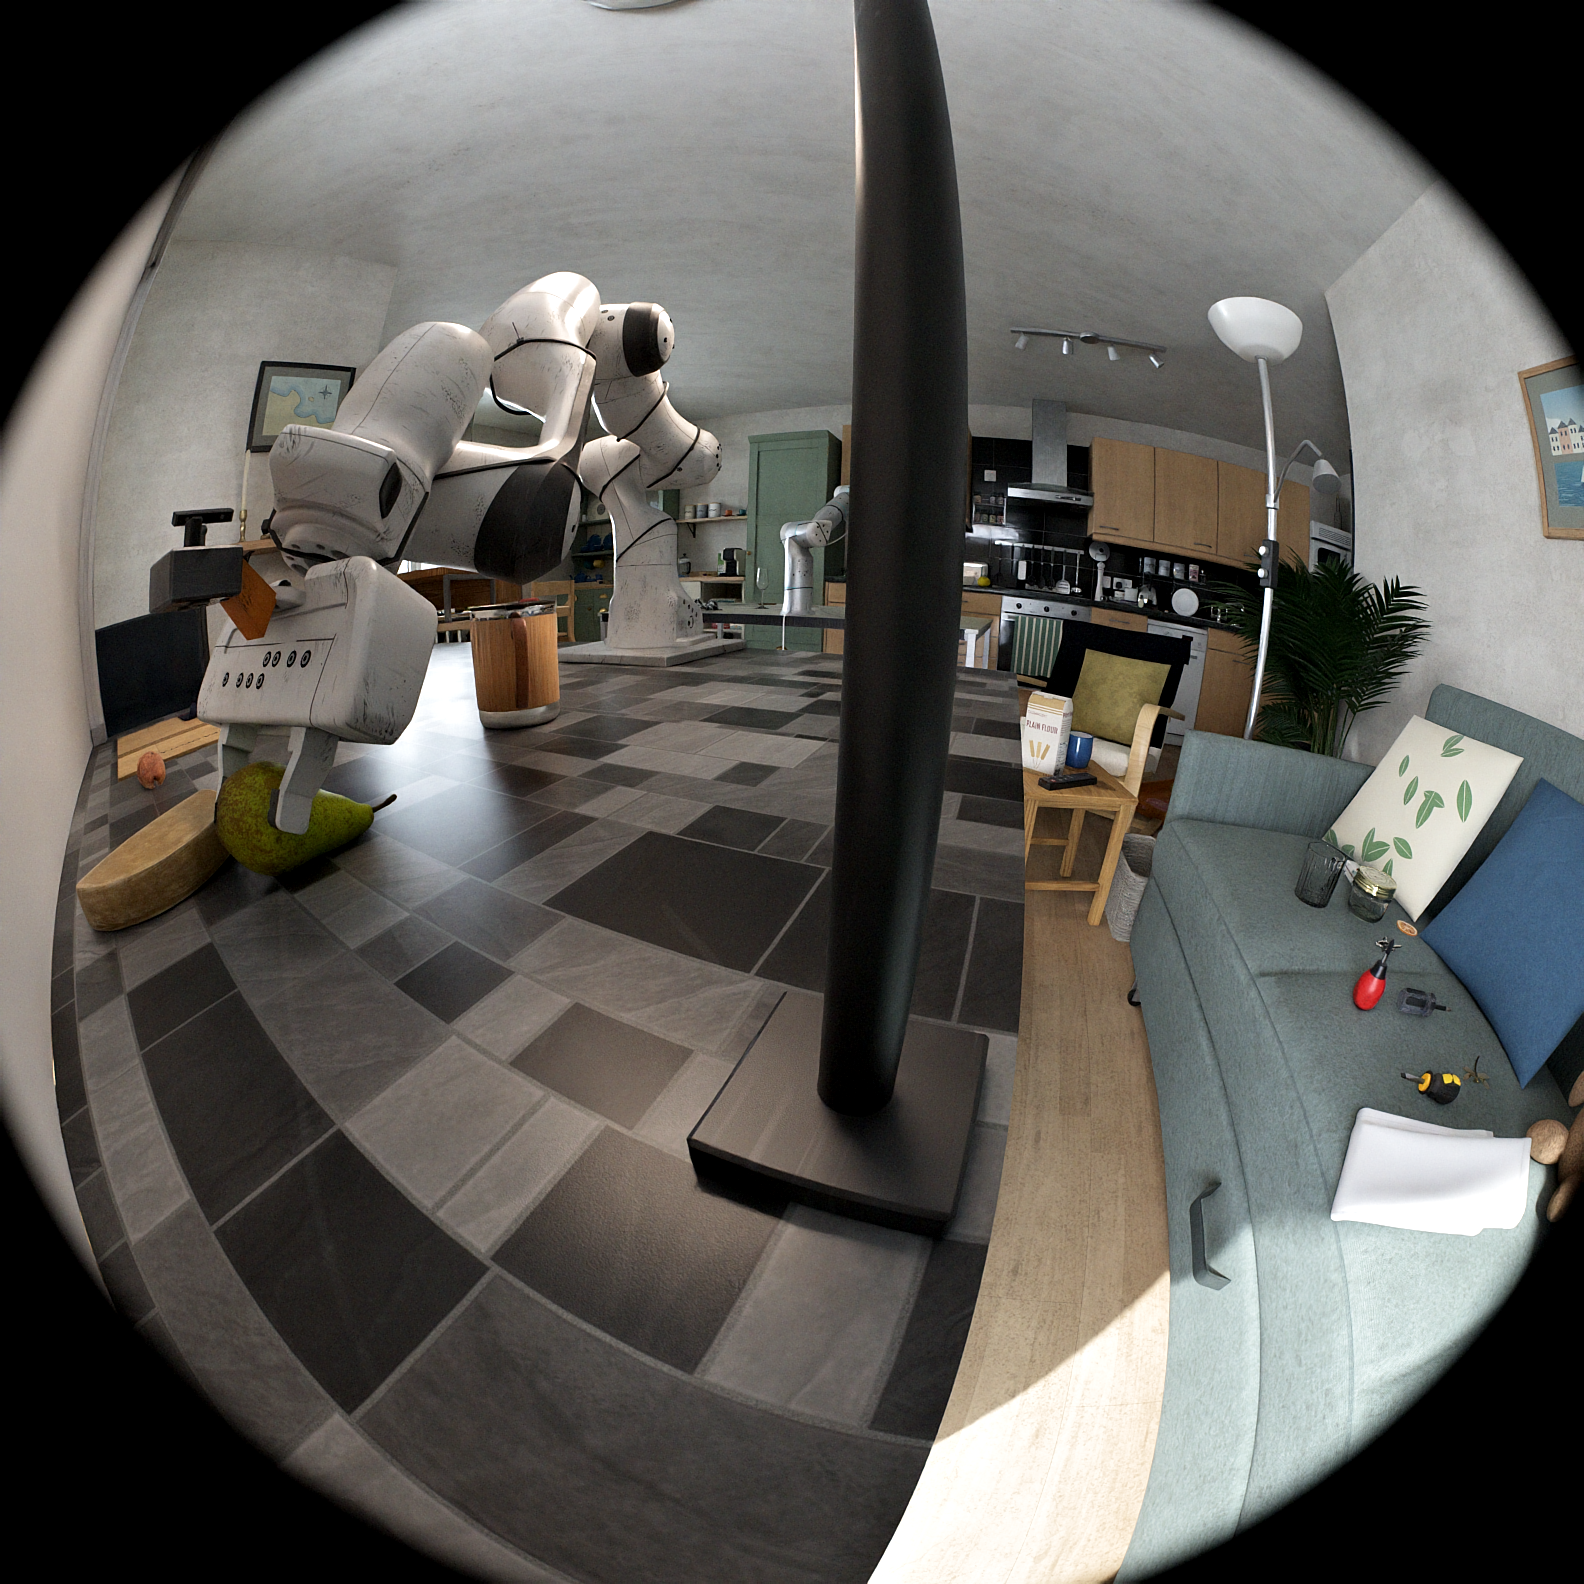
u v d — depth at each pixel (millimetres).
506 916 196
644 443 738
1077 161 768
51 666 145
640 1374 54
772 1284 78
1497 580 485
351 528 190
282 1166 69
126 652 631
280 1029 111
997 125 698
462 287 1470
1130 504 3101
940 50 415
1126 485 3066
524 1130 107
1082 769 1460
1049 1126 793
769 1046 132
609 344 481
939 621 76
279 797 169
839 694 629
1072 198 976
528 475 298
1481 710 509
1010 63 410
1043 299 1773
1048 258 1415
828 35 397
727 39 401
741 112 732
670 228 1384
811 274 1825
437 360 206
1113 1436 224
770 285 1935
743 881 235
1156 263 1195
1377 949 498
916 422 66
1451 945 402
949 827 294
